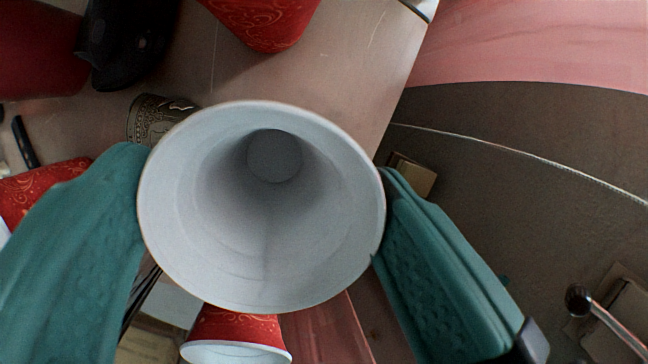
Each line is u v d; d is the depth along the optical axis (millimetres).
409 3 114
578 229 109
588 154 105
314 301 68
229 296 61
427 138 432
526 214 185
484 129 282
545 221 155
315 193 112
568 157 134
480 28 129
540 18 64
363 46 125
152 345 543
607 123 76
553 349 80
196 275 56
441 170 370
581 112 112
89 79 71
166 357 536
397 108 591
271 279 75
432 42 207
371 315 468
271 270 80
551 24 58
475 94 309
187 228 59
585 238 97
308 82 129
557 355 71
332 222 85
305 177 136
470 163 303
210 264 64
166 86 102
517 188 207
